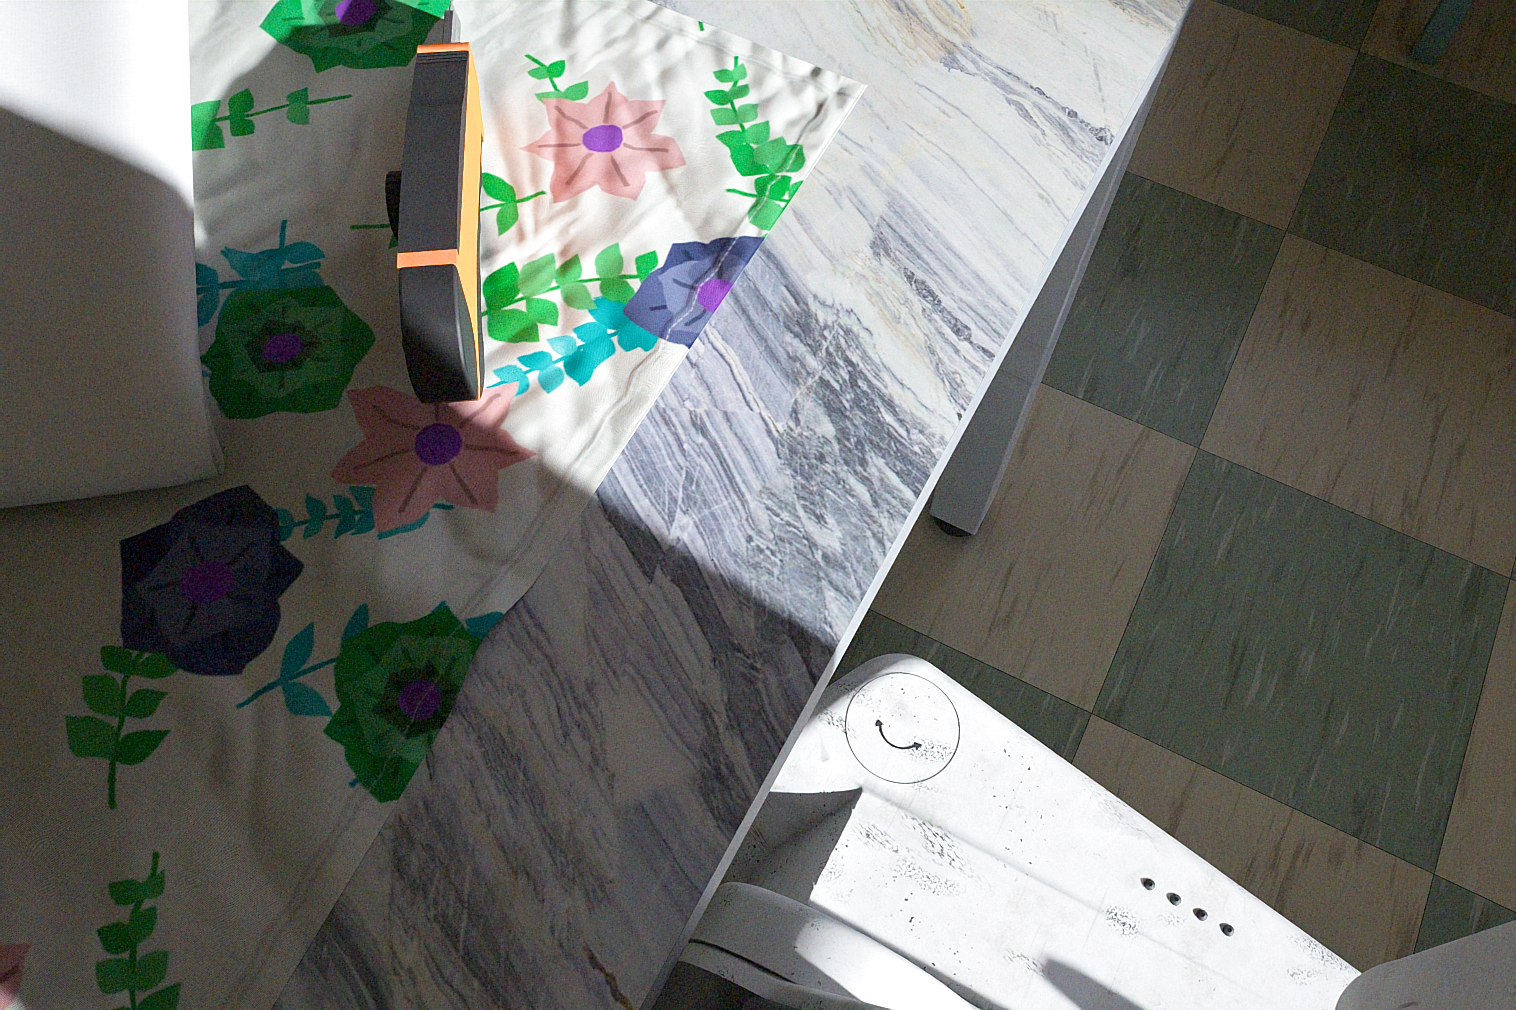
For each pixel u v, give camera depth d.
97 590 0.378
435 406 0.409
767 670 0.371
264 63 0.477
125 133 0.395
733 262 0.437
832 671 0.396
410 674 0.366
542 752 0.359
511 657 0.371
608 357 0.419
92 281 0.385
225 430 0.404
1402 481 1.204
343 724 0.361
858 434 0.408
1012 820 0.674
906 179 0.456
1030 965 0.641
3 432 0.371
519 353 0.419
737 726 0.363
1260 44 1.466
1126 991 0.636
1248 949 0.646
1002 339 0.425
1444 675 1.116
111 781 0.352
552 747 0.359
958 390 0.416
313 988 0.329
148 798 0.350
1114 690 1.105
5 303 0.381
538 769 0.356
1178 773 1.073
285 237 0.440
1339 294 1.304
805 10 0.495
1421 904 1.026
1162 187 1.366
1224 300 1.298
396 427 0.405
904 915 0.651
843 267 0.438
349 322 0.424
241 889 0.340
